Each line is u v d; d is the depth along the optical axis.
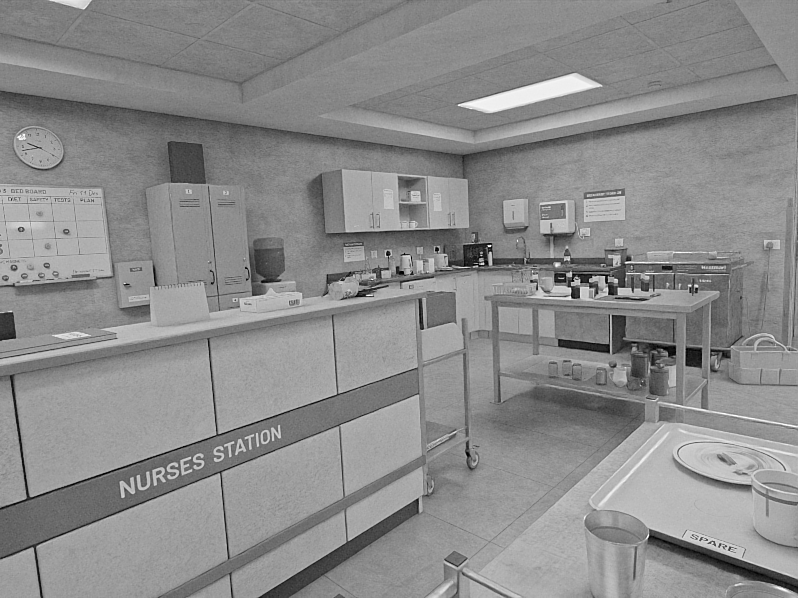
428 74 3.356
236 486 1.657
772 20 2.734
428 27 2.597
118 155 3.767
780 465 0.910
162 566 1.491
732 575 0.660
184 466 1.529
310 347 1.854
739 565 0.669
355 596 1.866
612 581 0.605
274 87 3.525
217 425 1.602
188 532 1.545
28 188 3.363
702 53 3.668
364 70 3.212
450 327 2.637
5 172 3.283
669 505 0.824
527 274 5.759
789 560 0.677
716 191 4.887
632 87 4.480
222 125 4.352
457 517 2.352
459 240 6.904
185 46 3.063
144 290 3.854
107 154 3.713
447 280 5.799
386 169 5.824
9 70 2.902
